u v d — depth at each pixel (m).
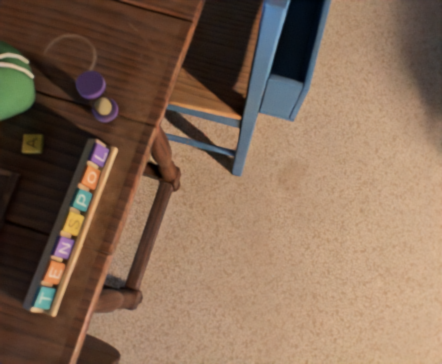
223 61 0.917
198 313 1.220
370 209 1.311
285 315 1.228
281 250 1.272
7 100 0.526
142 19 0.608
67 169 0.552
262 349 1.203
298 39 0.866
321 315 1.231
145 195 1.297
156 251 1.258
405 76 1.425
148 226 1.131
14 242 0.527
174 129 1.352
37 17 0.603
